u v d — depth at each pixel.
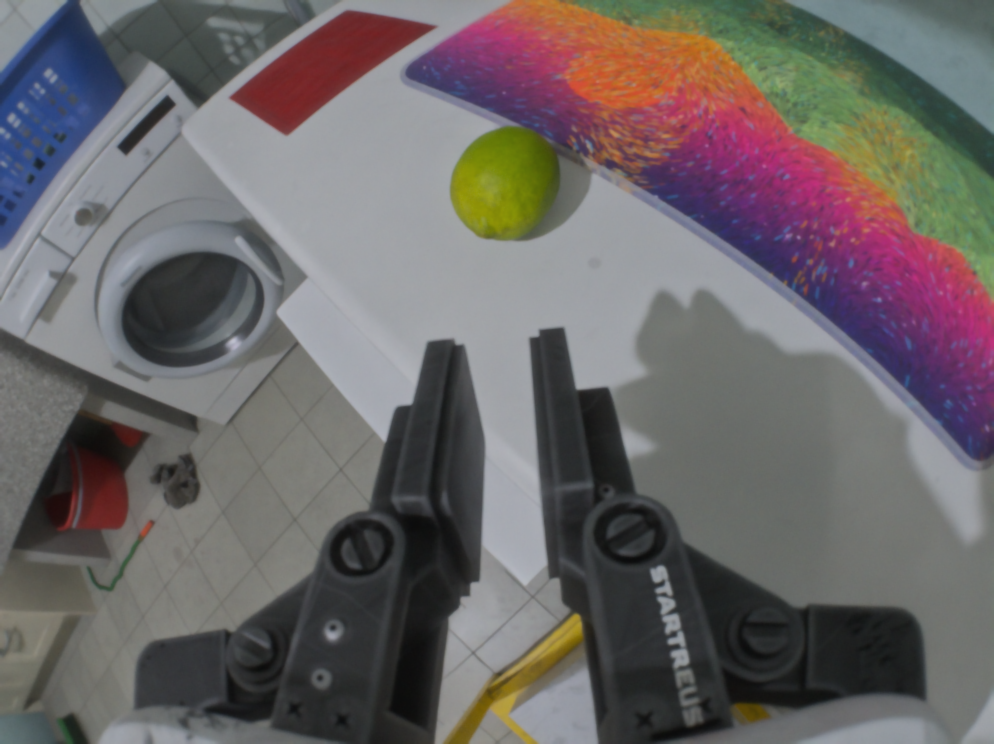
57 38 0.348
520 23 0.328
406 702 0.055
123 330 0.729
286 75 0.380
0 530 0.666
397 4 0.397
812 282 0.205
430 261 0.255
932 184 0.208
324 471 1.138
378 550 0.055
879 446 0.175
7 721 0.728
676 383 0.207
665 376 0.209
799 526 0.173
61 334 0.645
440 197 0.271
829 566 0.163
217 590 1.075
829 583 0.161
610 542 0.053
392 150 0.296
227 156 0.348
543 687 0.665
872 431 0.178
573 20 0.318
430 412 0.070
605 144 0.259
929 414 0.169
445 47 0.331
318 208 0.291
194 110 0.623
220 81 1.015
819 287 0.204
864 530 0.164
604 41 0.300
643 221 0.240
